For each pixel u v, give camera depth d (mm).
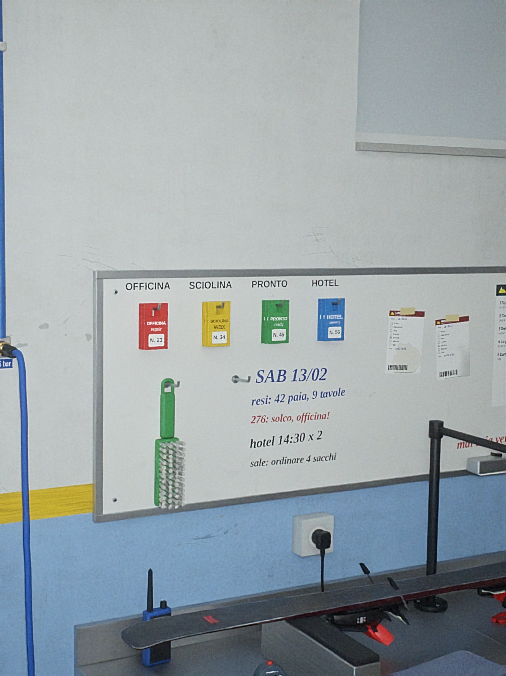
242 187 2263
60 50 2049
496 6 2685
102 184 2115
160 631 2030
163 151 2170
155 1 2129
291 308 2333
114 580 2216
